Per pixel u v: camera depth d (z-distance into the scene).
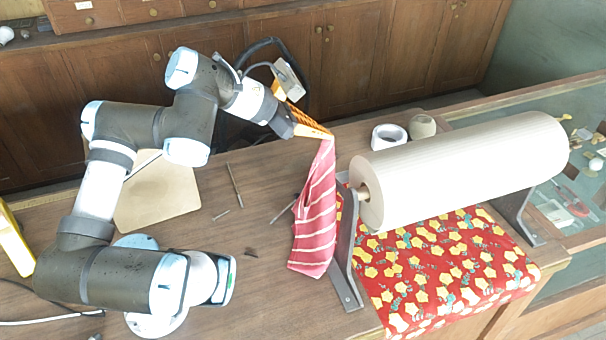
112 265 0.484
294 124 0.672
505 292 0.916
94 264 0.485
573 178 1.125
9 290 0.899
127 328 0.835
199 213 1.051
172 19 2.026
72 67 1.962
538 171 0.786
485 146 0.752
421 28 2.521
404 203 0.708
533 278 0.925
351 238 0.806
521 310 1.180
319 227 0.878
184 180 0.976
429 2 2.406
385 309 0.860
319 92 2.578
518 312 1.183
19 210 1.063
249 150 1.227
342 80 2.579
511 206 1.000
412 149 0.741
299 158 1.201
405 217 0.733
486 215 1.040
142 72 2.098
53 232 1.011
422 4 2.408
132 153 0.573
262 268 0.933
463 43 2.724
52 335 0.827
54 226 1.025
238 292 0.890
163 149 0.560
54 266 0.486
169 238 0.995
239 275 0.920
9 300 0.882
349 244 0.821
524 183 0.805
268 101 0.643
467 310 0.910
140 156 0.878
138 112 0.566
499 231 1.005
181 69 0.569
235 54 2.199
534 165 0.774
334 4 2.179
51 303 0.876
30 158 2.201
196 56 0.574
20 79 1.923
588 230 1.007
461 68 2.874
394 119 1.334
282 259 0.950
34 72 1.923
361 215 0.808
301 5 2.143
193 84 0.571
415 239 0.988
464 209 1.056
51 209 1.065
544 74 2.534
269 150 1.227
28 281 0.914
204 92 0.573
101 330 0.833
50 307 0.870
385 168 0.707
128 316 0.810
